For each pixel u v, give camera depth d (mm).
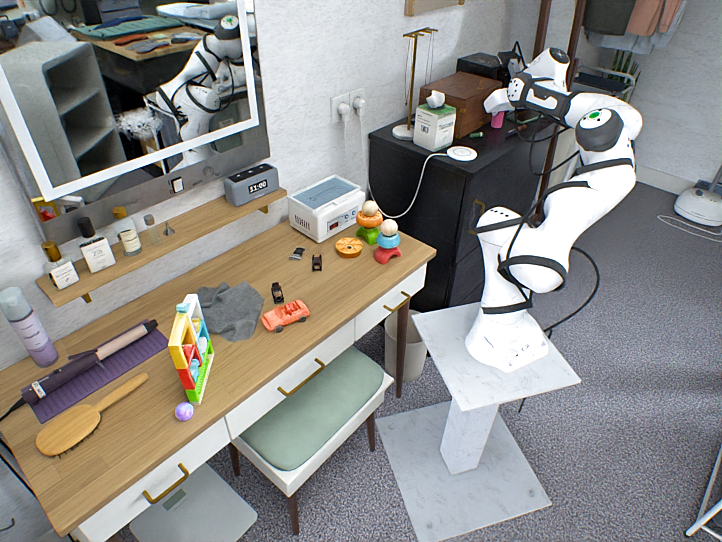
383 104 1647
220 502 1521
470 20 1814
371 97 1583
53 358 1036
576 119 1216
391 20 1489
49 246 930
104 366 1036
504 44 2094
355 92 1498
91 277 1019
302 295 1231
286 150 1403
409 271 1321
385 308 1317
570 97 1211
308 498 1560
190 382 918
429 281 1782
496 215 1088
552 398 1881
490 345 1202
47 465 855
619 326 2198
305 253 1372
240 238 1422
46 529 1342
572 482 1608
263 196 1293
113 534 952
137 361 1049
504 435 1737
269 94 1266
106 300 1171
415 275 1390
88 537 841
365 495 1571
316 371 1136
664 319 2237
